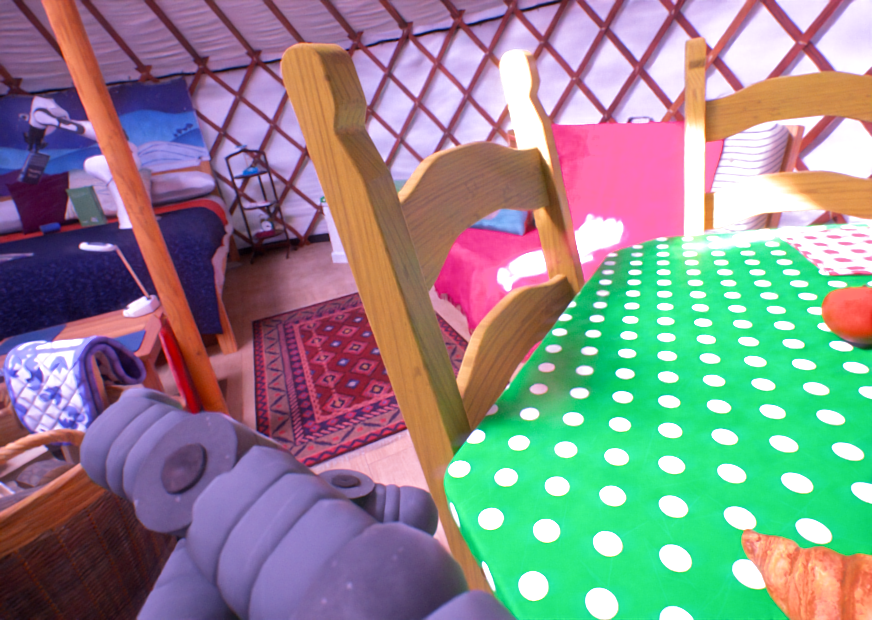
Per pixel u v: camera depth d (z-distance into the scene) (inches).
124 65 139.52
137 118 141.35
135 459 2.38
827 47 80.83
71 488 33.04
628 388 17.61
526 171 26.10
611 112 115.54
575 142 88.32
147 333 61.88
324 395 74.27
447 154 20.18
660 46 104.38
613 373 18.64
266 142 154.17
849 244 26.77
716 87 98.32
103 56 133.68
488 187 23.05
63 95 134.06
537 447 15.39
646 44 106.47
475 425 19.29
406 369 15.91
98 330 65.62
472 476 14.62
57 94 133.52
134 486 2.36
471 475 14.66
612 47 111.88
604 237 80.23
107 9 118.21
